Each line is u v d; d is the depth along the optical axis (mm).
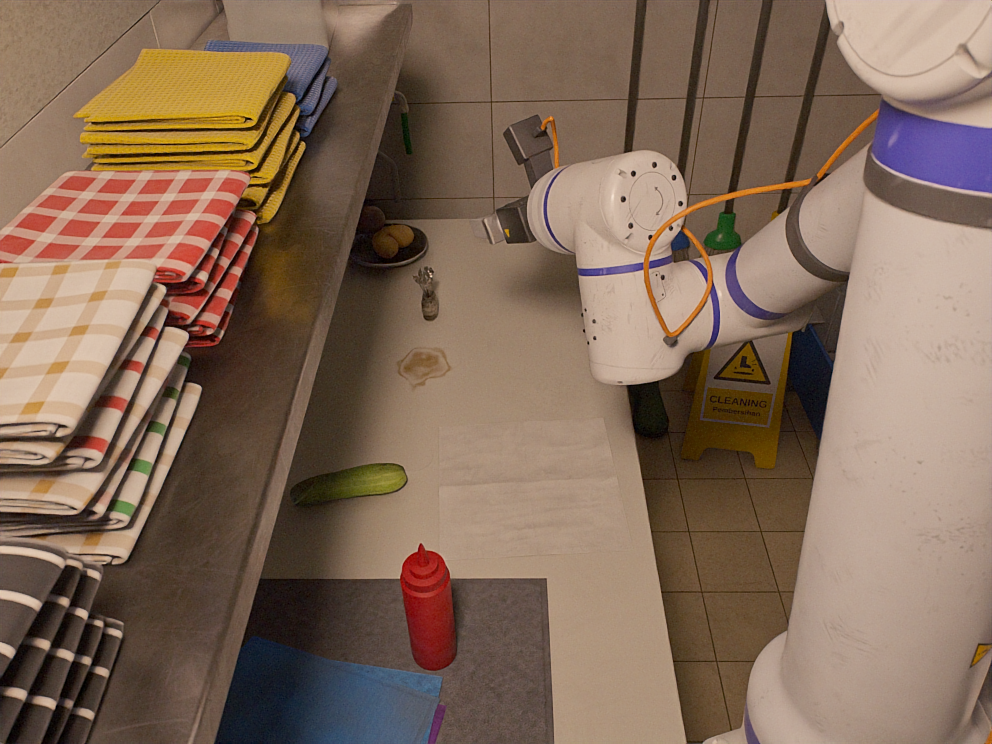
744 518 2304
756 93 2282
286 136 798
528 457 1243
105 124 709
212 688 412
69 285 492
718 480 2415
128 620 439
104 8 912
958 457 387
